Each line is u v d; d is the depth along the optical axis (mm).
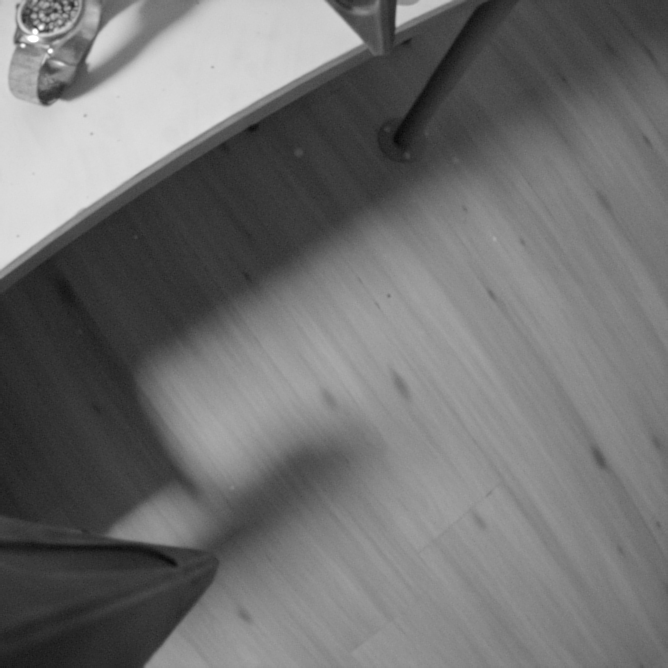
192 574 65
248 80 318
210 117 311
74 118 297
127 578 52
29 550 50
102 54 304
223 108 313
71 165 295
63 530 59
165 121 307
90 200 295
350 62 343
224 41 318
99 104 301
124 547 64
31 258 292
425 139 986
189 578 64
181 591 62
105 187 297
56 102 296
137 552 65
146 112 305
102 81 302
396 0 83
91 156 297
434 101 807
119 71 305
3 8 296
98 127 299
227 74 316
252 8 324
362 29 84
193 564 67
